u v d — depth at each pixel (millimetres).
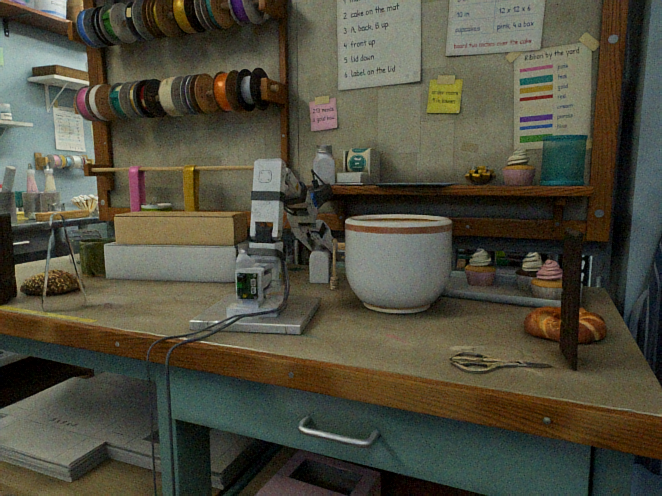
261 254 838
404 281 809
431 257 813
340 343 708
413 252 802
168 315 857
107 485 1024
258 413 714
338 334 748
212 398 745
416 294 822
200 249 1113
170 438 702
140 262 1144
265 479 1040
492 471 585
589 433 507
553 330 705
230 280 1112
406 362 635
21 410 1269
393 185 1043
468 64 1106
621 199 1100
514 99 1075
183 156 1462
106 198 1592
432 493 989
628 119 1072
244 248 1061
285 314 803
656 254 938
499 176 1112
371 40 1186
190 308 901
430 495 983
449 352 670
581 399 528
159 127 1483
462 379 581
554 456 554
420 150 1176
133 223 1132
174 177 1486
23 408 1280
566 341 632
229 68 1357
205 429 881
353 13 1194
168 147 1480
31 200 2713
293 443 696
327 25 1227
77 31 1433
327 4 1220
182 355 718
